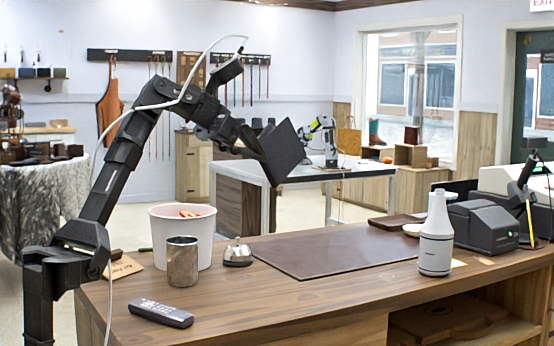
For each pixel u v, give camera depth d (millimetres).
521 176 1761
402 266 1532
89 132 6314
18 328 3105
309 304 1252
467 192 2287
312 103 7832
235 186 5025
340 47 7794
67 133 5788
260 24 7268
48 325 722
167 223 1418
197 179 6659
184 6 6709
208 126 929
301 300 1276
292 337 1199
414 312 1834
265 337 1137
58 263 720
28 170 3522
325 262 1545
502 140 5605
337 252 1641
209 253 1491
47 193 3618
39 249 753
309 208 6653
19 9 5732
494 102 5663
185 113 916
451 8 6065
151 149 6726
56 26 5966
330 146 4233
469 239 1673
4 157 3598
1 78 5555
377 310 1289
